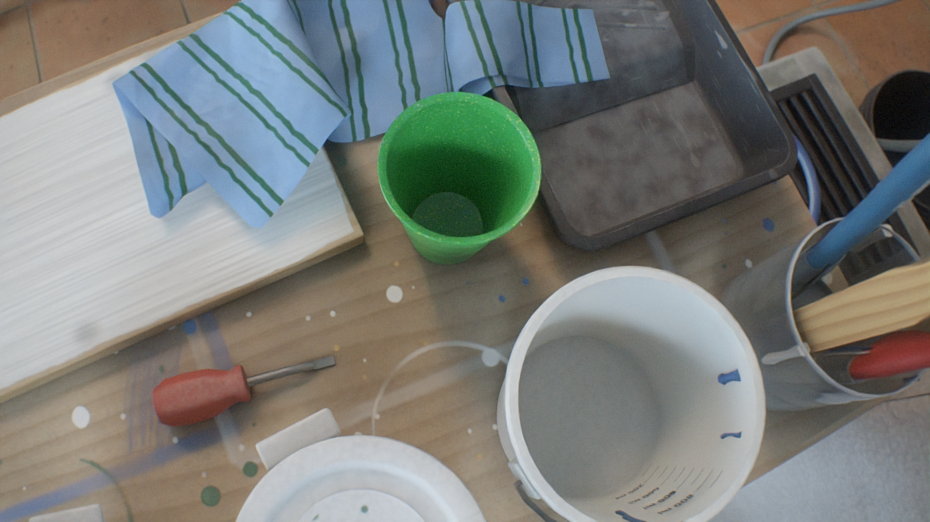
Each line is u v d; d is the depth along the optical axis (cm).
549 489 30.3
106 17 135.9
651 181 47.6
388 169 36.8
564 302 33.8
